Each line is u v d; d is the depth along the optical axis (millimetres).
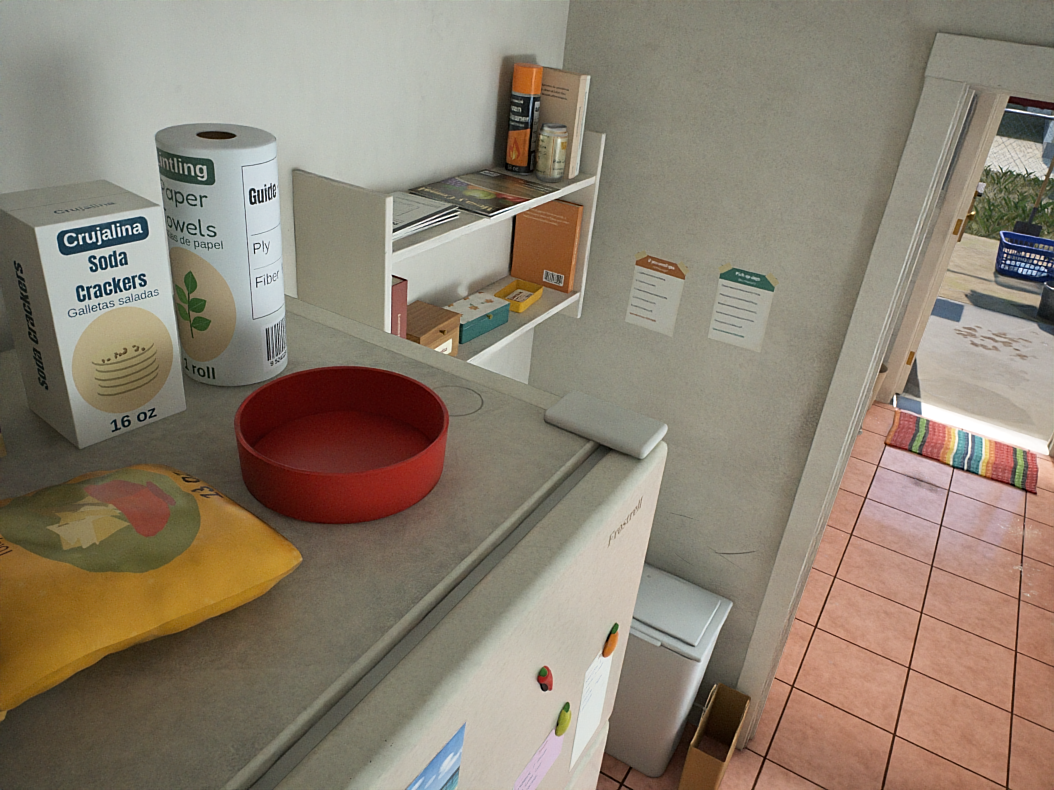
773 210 1911
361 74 1438
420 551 745
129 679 592
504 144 1924
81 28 996
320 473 732
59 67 988
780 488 2175
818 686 2838
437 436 876
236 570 615
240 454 779
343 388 919
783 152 1851
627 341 2245
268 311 948
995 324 6100
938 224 4287
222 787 527
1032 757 2664
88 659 535
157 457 829
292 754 567
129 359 834
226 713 575
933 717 2769
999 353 5618
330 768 549
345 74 1405
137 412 864
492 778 775
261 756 549
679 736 2486
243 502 780
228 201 860
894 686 2873
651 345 2211
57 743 542
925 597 3309
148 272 815
